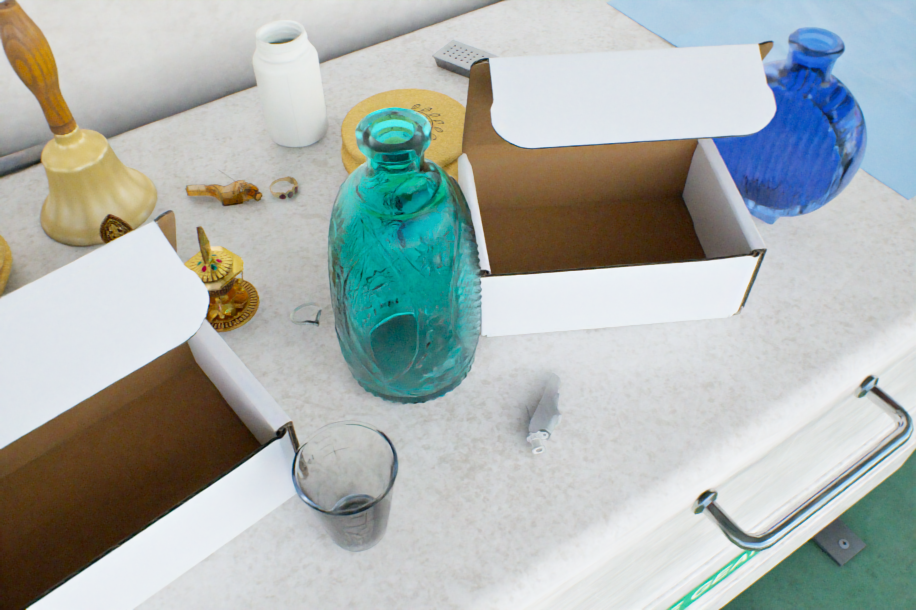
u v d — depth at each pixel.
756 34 0.715
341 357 0.478
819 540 1.024
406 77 0.674
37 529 0.403
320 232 0.550
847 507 0.968
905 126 0.624
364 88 0.664
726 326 0.492
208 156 0.606
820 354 0.477
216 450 0.433
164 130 0.629
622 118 0.406
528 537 0.402
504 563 0.393
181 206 0.569
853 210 0.561
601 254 0.528
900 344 0.490
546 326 0.483
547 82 0.409
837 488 0.436
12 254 0.539
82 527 0.403
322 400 0.458
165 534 0.360
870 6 0.749
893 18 0.732
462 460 0.432
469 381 0.466
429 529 0.405
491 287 0.451
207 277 0.471
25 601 0.378
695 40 0.707
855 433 0.653
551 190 0.549
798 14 0.739
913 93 0.649
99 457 0.430
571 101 0.407
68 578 0.335
